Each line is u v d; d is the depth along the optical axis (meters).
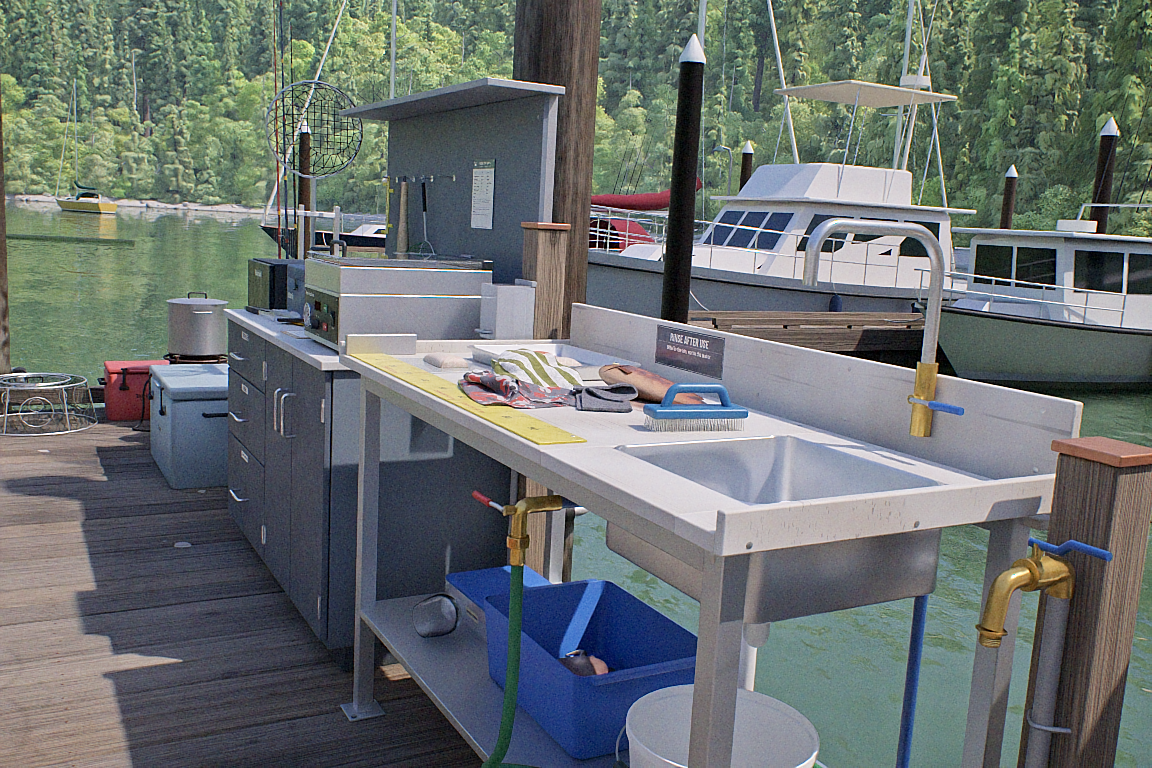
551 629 2.277
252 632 3.042
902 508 1.307
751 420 1.909
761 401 2.075
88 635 2.958
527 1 3.664
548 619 2.271
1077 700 1.350
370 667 2.570
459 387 2.058
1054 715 1.369
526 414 1.819
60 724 2.453
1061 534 1.364
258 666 2.821
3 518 3.962
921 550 1.468
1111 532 1.307
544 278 2.739
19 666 2.740
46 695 2.591
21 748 2.338
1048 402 1.505
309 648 2.955
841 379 1.875
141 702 2.583
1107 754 1.386
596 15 3.712
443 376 2.219
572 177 3.741
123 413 5.804
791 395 1.996
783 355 2.013
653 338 2.413
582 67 3.693
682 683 1.945
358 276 2.693
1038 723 1.367
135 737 2.414
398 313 2.762
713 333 2.209
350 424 2.686
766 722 1.585
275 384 3.120
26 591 3.254
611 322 2.577
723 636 1.258
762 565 1.329
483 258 3.180
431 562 2.864
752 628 1.583
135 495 4.367
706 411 1.769
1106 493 1.306
